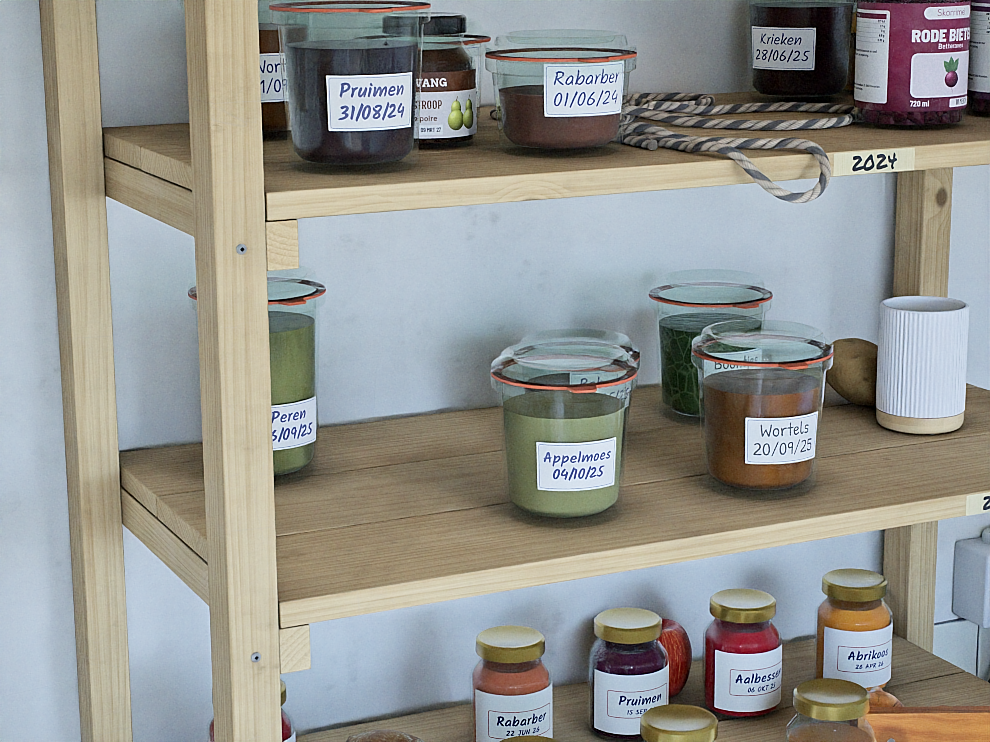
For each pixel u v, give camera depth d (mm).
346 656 1890
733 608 1869
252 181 1296
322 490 1620
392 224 1824
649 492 1607
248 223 1300
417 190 1347
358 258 1817
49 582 1754
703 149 1465
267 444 1336
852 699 1655
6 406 1708
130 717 1741
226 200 1291
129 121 1704
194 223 1327
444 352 1871
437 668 1934
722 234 1974
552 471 1503
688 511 1557
